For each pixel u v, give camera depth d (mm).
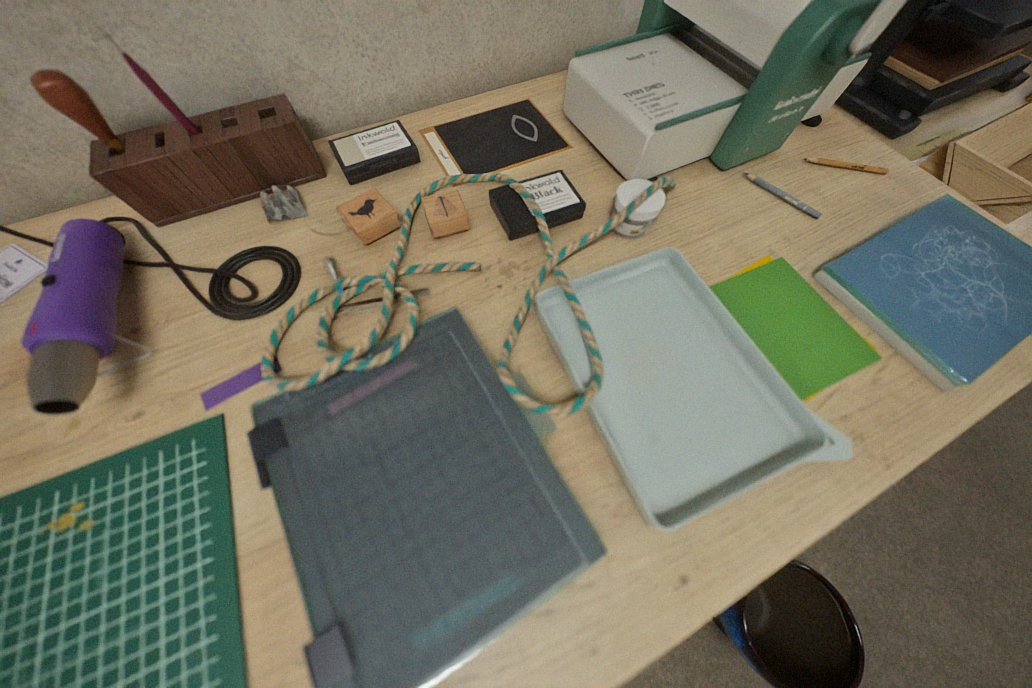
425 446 263
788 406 291
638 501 253
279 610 235
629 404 299
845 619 719
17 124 331
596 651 227
